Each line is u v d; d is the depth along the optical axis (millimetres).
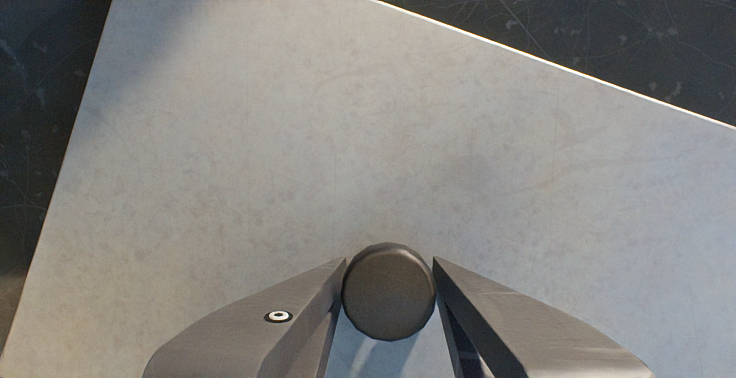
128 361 150
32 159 157
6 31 154
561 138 138
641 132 136
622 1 143
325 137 141
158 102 143
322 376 116
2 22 154
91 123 145
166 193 145
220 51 141
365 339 145
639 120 136
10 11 154
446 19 146
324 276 119
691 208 137
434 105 139
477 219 141
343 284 122
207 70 142
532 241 140
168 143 144
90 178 146
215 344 76
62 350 151
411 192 141
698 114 144
